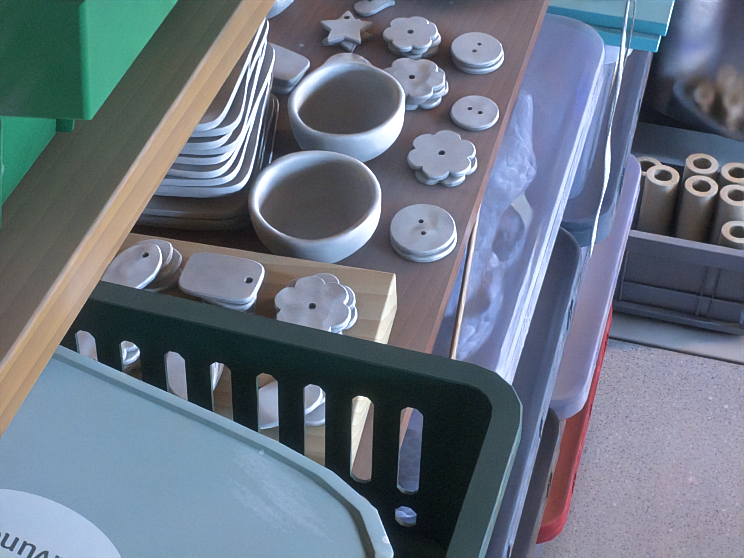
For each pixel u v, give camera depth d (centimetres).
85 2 27.2
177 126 40.6
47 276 34.9
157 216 81.7
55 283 34.8
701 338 208.8
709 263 199.7
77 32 27.6
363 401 72.3
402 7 97.6
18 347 33.3
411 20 94.6
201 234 83.3
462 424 57.4
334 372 58.0
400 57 93.7
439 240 81.1
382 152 85.2
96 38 28.3
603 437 195.6
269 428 70.2
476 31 95.5
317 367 58.1
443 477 59.7
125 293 60.1
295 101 85.2
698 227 205.9
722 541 182.4
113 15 28.9
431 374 56.5
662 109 217.3
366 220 78.3
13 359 33.1
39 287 34.6
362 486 61.6
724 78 206.5
